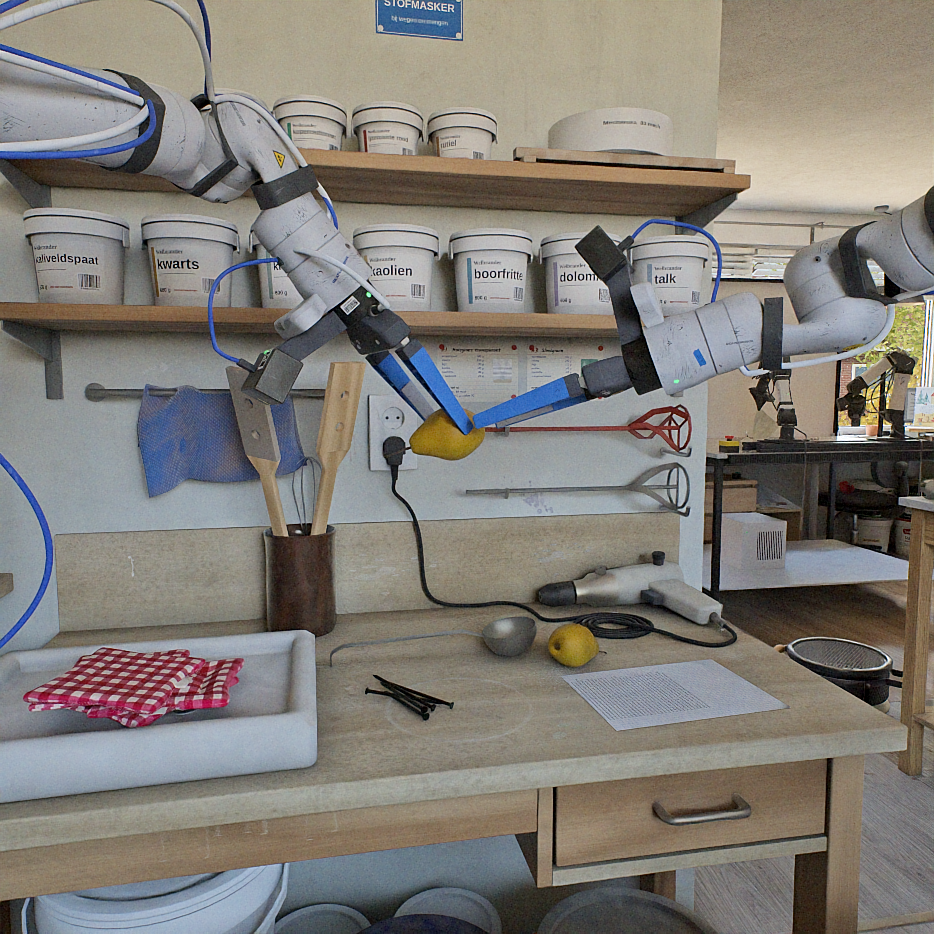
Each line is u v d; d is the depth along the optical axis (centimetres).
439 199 122.2
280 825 77.3
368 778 75.5
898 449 363.9
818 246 66.8
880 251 62.0
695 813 86.8
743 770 87.5
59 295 103.5
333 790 74.5
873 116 338.8
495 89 127.8
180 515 124.5
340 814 78.4
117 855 74.3
